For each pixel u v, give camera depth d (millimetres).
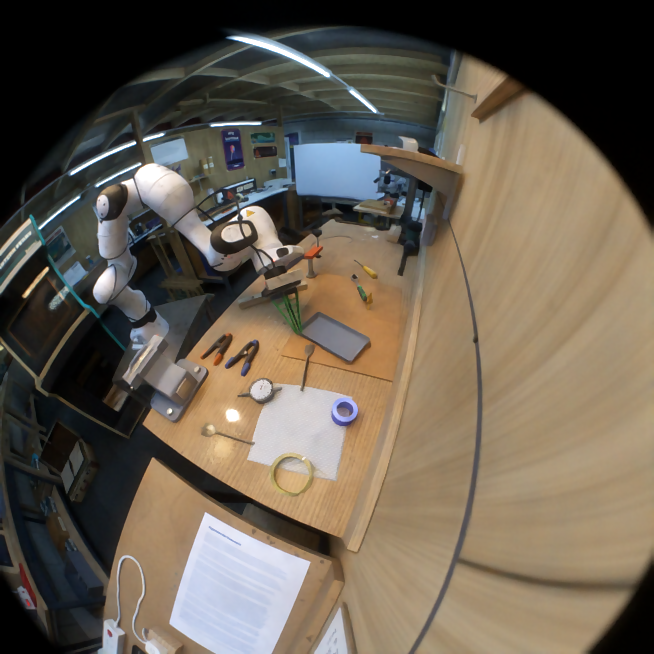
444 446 150
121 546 288
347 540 282
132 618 187
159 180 221
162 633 183
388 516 213
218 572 300
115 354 1019
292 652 179
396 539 160
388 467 315
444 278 300
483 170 118
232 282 2238
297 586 297
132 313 567
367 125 1927
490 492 75
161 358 422
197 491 382
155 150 618
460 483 107
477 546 65
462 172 210
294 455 403
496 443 85
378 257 807
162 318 744
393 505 214
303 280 707
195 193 1357
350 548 257
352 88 630
